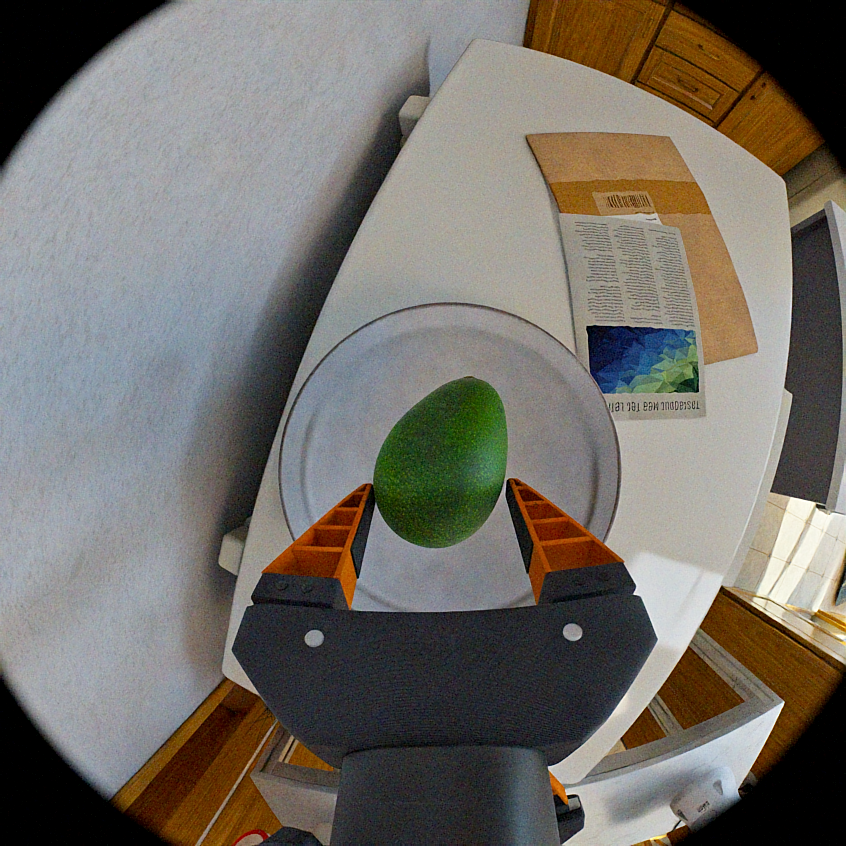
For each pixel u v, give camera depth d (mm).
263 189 246
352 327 306
